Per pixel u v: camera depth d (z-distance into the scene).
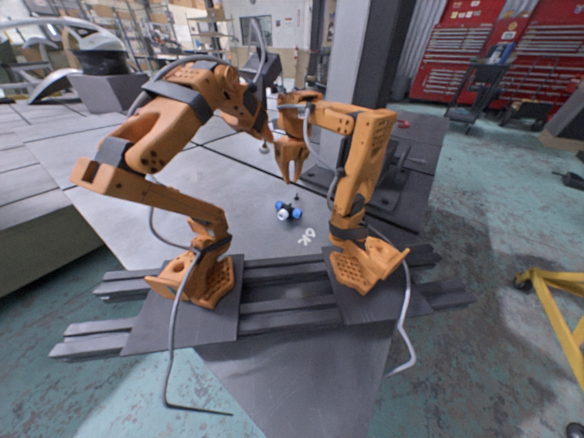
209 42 12.776
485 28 3.645
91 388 0.682
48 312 0.870
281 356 0.278
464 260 1.157
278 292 0.352
